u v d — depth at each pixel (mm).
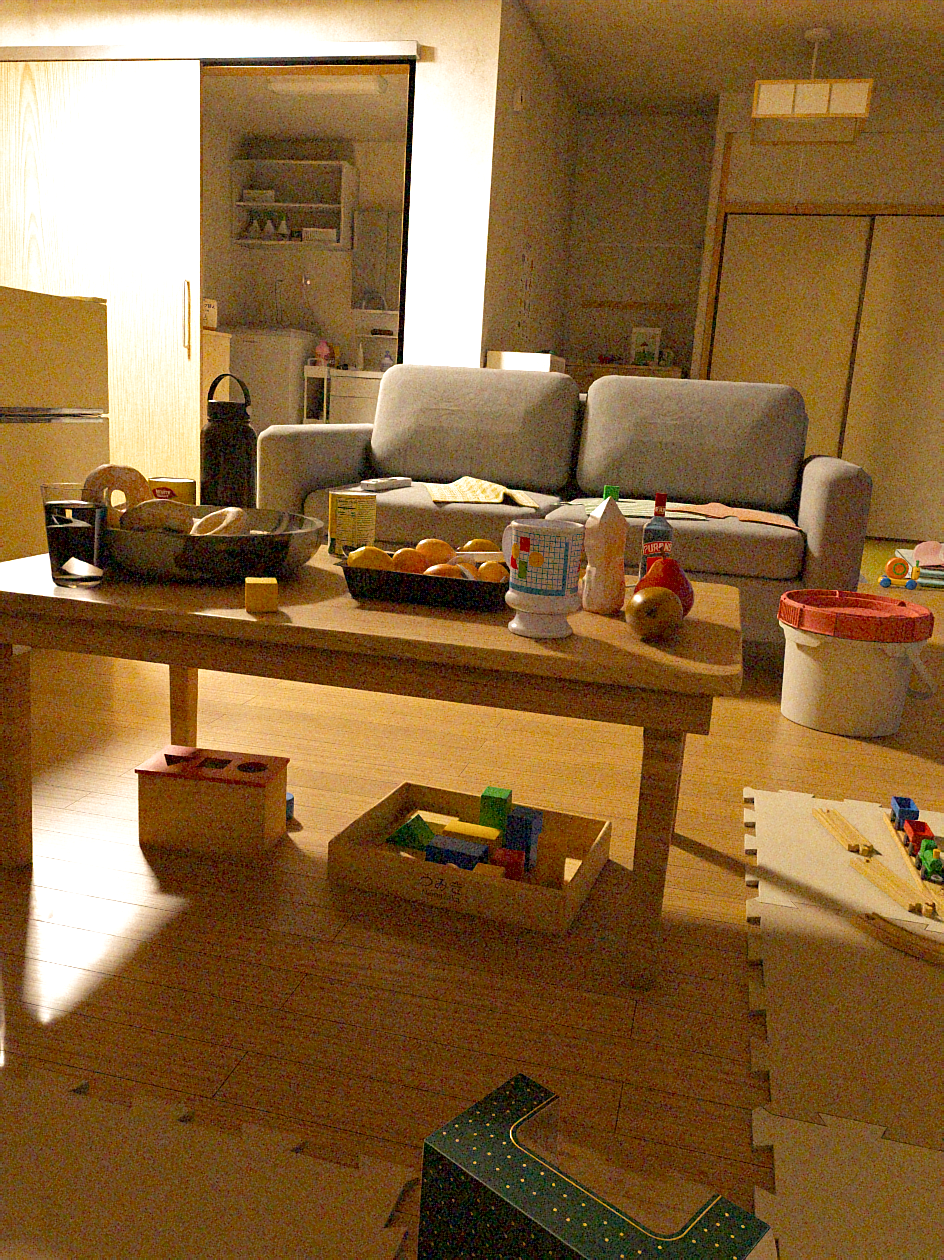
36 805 1600
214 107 6274
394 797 1585
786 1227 849
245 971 1182
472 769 1871
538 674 1090
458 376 3199
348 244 6876
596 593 1312
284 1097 976
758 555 2521
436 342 4607
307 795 1704
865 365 5810
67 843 1477
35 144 4840
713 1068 1060
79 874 1387
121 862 1429
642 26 4793
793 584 2521
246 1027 1079
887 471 5892
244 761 1513
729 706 2382
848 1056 1081
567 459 3119
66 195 4853
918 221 5605
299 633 1148
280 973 1182
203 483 1668
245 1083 993
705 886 1466
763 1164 929
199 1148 895
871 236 5674
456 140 4414
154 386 4938
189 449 4959
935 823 1733
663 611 1150
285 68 4560
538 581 1141
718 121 5733
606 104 6047
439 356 4617
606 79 5590
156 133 4686
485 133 4379
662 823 1146
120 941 1229
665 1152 936
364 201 6965
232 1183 858
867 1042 1108
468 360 4588
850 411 5877
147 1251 787
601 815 1697
